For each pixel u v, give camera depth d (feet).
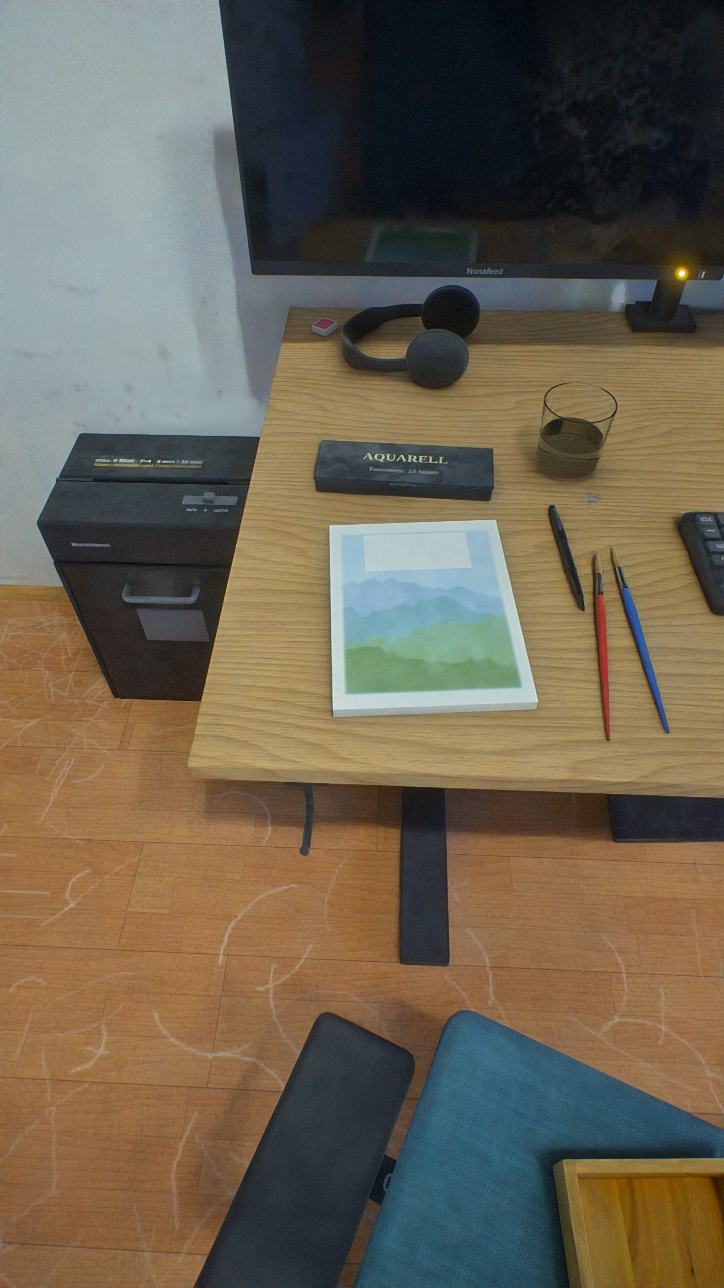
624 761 2.068
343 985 3.984
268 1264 1.605
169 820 4.604
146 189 3.553
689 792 2.063
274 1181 1.697
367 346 3.499
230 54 2.343
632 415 3.124
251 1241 1.630
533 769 2.055
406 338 3.543
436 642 2.296
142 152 3.434
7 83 3.254
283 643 2.350
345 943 4.123
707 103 2.383
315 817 4.608
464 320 3.414
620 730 2.133
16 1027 3.868
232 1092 3.673
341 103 2.428
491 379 3.309
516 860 4.420
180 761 4.870
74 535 4.018
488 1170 2.197
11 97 3.293
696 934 4.137
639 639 2.317
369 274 2.845
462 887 4.319
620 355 3.428
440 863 4.276
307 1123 1.768
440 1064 2.391
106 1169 3.479
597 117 2.425
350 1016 3.887
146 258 3.800
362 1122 1.768
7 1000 3.952
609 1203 2.117
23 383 4.385
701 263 2.757
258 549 2.625
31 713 5.123
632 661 2.292
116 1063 3.758
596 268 2.789
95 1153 3.519
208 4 3.017
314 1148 1.736
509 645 2.286
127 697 5.172
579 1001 3.923
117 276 3.877
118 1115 3.616
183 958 4.080
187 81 3.218
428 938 4.008
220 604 4.374
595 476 2.868
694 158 2.501
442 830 4.405
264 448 3.001
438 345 3.088
